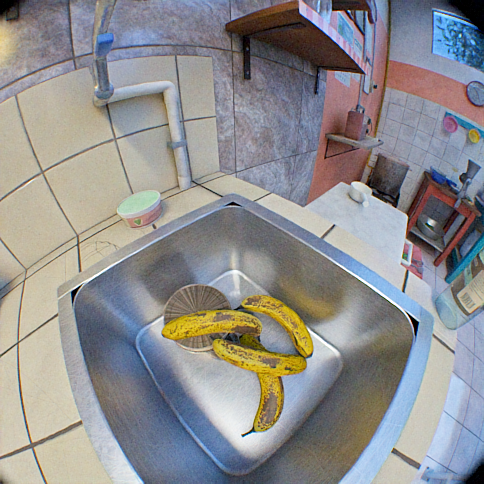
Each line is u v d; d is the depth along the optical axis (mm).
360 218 516
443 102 675
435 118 852
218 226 346
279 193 765
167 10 146
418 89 819
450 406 353
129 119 251
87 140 220
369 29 458
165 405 215
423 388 88
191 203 346
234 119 418
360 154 1442
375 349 193
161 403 211
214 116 362
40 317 160
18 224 185
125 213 267
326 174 1036
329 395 213
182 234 297
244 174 561
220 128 409
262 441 182
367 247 242
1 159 117
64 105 157
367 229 473
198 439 186
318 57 355
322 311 278
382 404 100
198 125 352
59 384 106
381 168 1373
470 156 701
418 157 1249
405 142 1292
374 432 77
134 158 302
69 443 65
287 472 104
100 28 66
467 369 452
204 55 260
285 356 229
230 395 242
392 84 1013
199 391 247
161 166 353
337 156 1026
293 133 607
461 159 811
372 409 106
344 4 197
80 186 253
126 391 161
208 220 322
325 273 243
